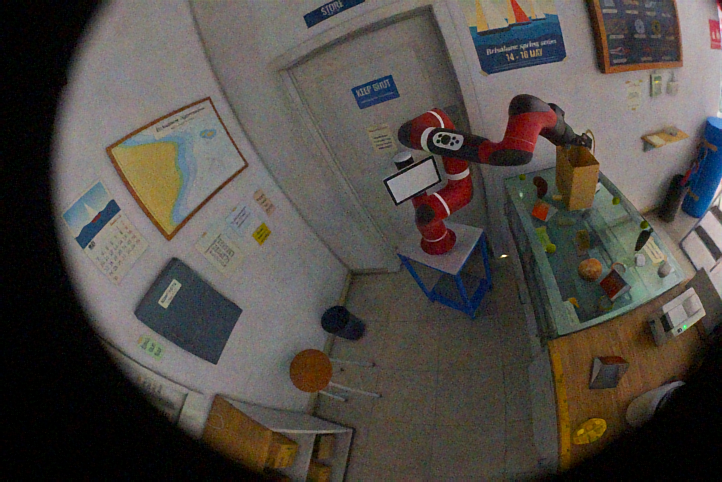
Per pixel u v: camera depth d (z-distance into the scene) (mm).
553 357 447
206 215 945
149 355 275
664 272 405
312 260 1714
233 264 1016
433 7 866
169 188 737
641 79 859
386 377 1142
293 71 1203
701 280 255
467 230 1241
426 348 1302
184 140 864
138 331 300
